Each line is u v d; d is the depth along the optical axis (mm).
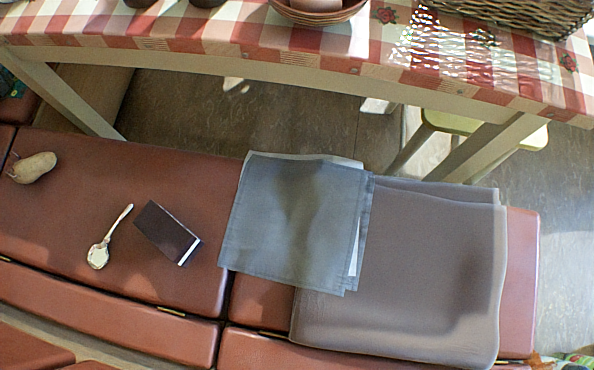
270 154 657
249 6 376
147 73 1216
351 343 503
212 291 565
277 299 561
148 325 550
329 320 508
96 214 604
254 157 643
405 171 1095
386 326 506
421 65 351
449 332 504
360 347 503
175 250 514
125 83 1121
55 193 616
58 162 635
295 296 557
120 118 1164
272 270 572
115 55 485
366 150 1117
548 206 1054
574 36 370
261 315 554
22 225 598
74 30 376
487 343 491
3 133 661
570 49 363
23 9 394
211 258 581
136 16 378
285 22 368
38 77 586
